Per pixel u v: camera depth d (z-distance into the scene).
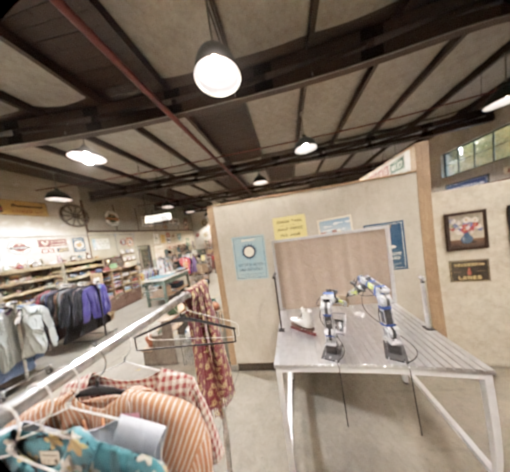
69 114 3.414
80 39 2.525
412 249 2.187
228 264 2.523
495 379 2.097
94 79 3.046
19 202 5.780
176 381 0.437
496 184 2.126
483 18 2.499
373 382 2.158
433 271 2.169
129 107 3.249
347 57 2.723
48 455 0.334
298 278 2.263
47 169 5.493
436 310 2.194
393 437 1.653
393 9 2.689
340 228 2.284
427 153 2.099
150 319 0.540
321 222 2.312
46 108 3.543
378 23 2.817
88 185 7.344
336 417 1.839
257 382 2.362
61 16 2.298
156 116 3.192
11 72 2.813
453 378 2.134
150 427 0.337
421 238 2.166
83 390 0.409
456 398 1.927
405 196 2.160
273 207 2.385
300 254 2.252
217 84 2.285
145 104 3.205
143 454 0.302
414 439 1.632
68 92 3.171
